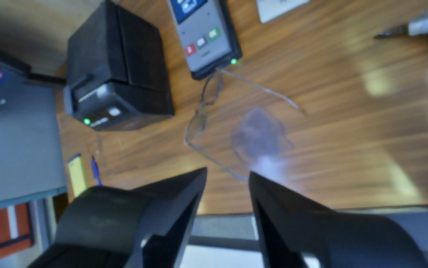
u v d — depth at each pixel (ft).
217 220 4.578
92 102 1.018
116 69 0.955
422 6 0.661
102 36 0.968
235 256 1.149
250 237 4.147
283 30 0.902
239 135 1.034
